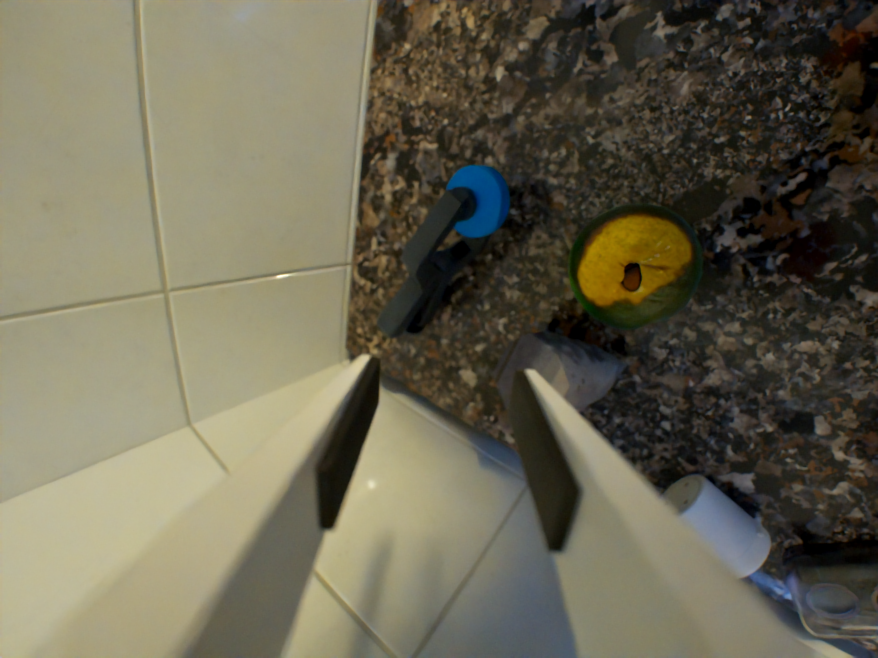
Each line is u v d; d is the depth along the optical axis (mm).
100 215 225
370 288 418
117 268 245
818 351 198
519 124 271
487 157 293
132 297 261
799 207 189
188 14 219
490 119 284
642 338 257
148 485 271
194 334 311
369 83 346
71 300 228
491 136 287
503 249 306
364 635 209
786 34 172
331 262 411
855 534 204
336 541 262
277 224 337
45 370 229
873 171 166
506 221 298
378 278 406
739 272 213
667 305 189
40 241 204
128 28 198
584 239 207
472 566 263
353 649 201
